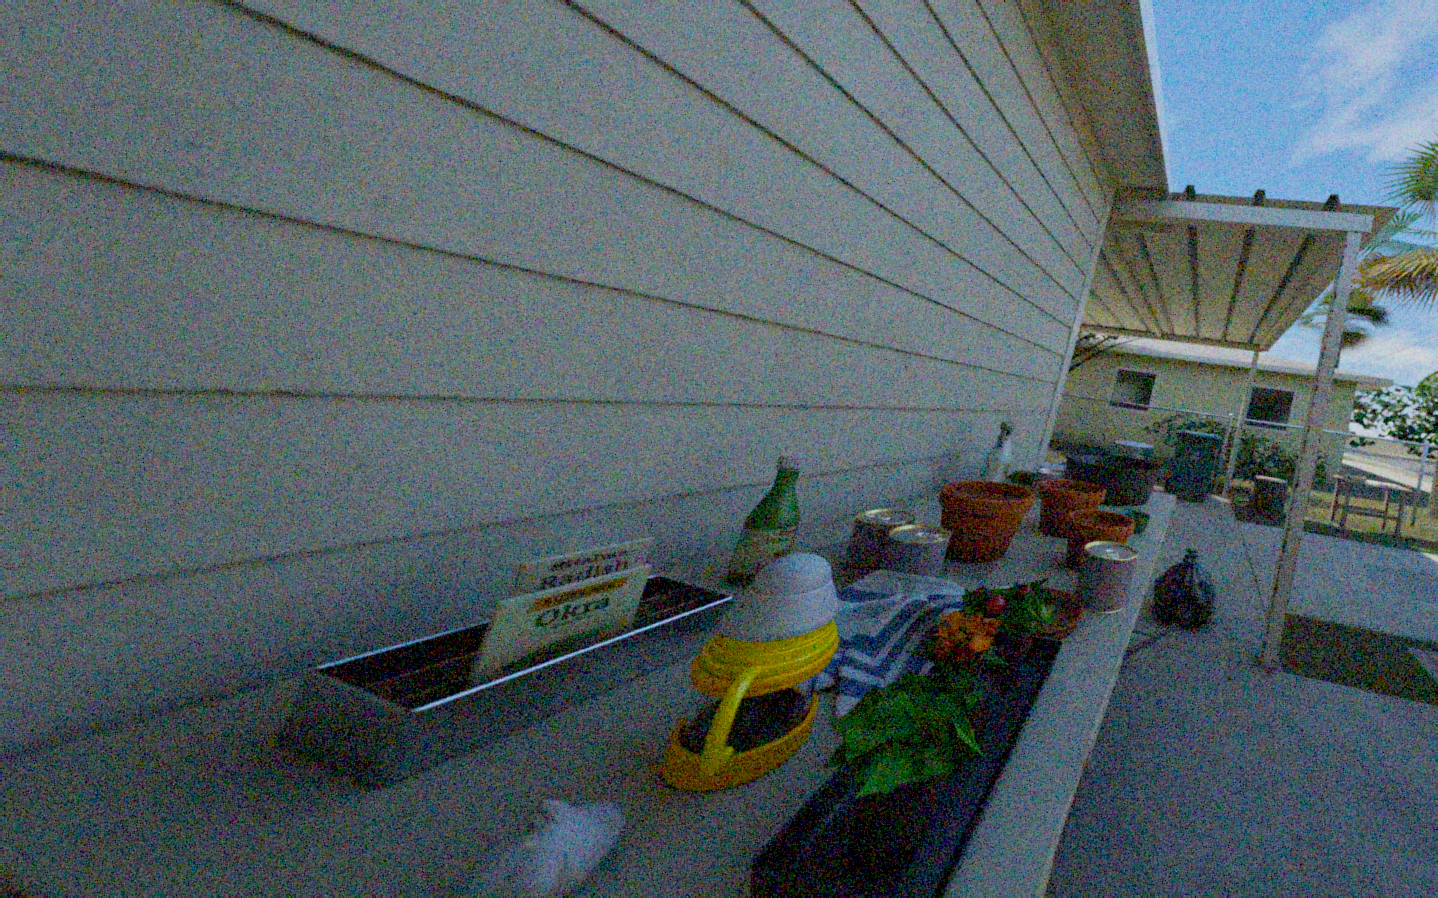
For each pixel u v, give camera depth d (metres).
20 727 0.258
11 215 0.233
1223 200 2.002
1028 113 1.179
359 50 0.308
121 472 0.269
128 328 0.262
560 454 0.454
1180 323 4.759
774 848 0.238
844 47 0.648
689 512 0.586
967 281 1.078
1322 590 2.583
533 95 0.386
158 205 0.265
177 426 0.282
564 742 0.303
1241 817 1.030
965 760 0.330
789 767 0.308
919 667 0.425
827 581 0.336
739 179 0.554
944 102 0.864
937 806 0.291
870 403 0.851
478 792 0.264
